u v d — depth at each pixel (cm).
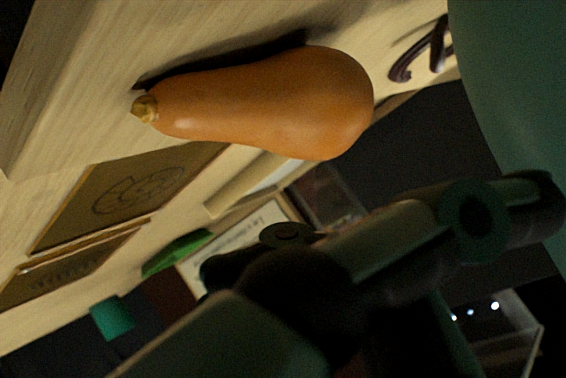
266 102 20.6
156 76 19.8
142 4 14.9
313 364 5.1
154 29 16.5
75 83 16.9
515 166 19.2
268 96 20.6
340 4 23.2
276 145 22.4
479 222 6.9
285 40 23.6
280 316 5.4
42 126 18.5
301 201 109.2
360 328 5.7
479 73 18.9
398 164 90.5
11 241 44.6
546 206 7.5
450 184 6.8
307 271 5.7
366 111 22.7
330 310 5.6
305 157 23.8
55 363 286.9
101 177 40.4
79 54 15.6
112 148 24.4
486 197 7.0
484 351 857.1
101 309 138.0
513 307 346.5
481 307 1077.3
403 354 6.6
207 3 16.8
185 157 48.6
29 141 19.3
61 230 48.5
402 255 6.2
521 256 82.0
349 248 6.2
